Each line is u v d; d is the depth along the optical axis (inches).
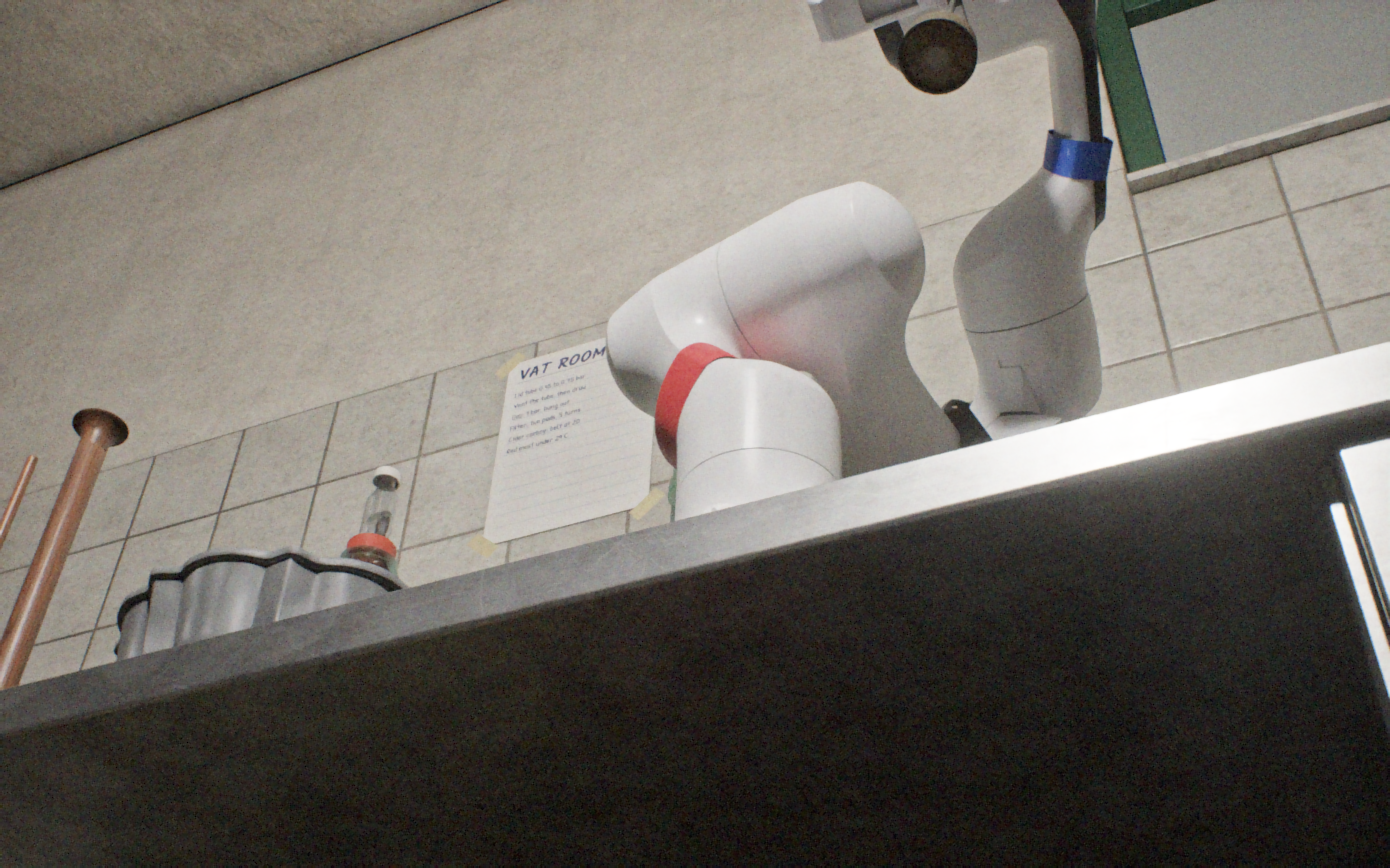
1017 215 52.44
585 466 73.04
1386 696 25.60
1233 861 39.51
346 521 77.54
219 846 40.63
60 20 109.01
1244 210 66.90
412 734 36.45
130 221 108.01
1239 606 31.97
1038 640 33.03
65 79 112.55
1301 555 30.73
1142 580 31.46
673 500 69.40
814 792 37.75
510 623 33.19
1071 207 52.03
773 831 39.16
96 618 80.57
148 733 36.79
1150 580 31.45
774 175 82.03
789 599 32.28
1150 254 67.44
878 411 46.30
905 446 47.32
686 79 91.38
